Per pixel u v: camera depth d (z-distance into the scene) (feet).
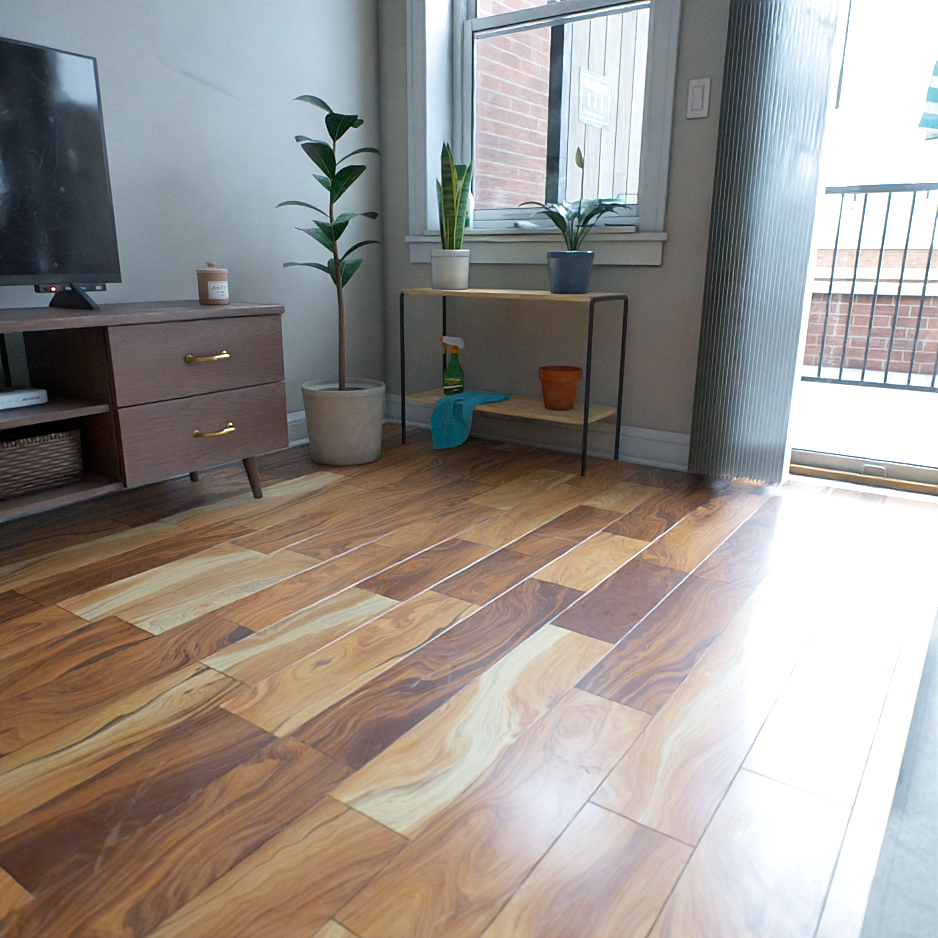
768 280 7.580
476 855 3.103
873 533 6.782
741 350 7.932
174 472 6.597
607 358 9.054
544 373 8.625
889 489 7.994
